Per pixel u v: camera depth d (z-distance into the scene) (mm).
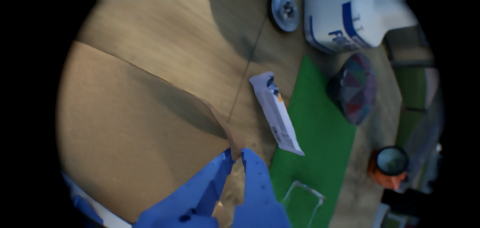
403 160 609
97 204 165
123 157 134
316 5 330
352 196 654
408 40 3280
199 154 139
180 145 134
